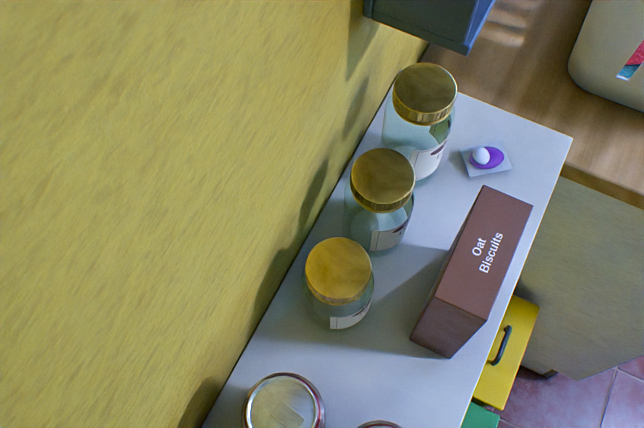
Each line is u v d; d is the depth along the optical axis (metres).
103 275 0.271
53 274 0.234
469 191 0.664
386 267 0.627
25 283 0.220
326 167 0.590
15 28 0.166
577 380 1.466
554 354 1.387
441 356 0.590
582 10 0.875
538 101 0.810
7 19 0.163
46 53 0.181
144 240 0.294
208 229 0.367
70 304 0.255
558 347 1.339
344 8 0.430
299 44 0.376
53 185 0.211
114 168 0.242
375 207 0.530
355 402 0.572
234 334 0.535
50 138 0.199
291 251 0.605
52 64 0.185
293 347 0.592
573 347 1.299
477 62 0.834
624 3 0.660
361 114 0.636
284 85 0.383
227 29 0.281
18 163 0.190
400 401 0.573
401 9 0.450
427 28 0.455
